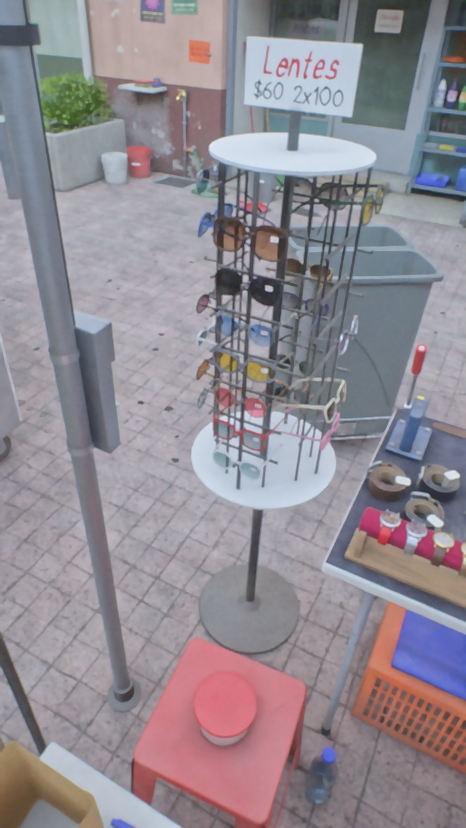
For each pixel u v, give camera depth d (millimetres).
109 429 1008
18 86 650
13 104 660
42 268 787
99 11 5614
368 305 2014
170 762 1082
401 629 1500
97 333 887
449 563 991
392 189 5935
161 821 802
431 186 5749
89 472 1039
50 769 685
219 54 5289
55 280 801
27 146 689
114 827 794
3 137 4996
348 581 1084
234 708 1098
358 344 2125
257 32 5746
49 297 814
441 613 1013
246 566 1972
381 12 5453
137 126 6100
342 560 1095
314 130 6292
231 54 5345
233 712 1091
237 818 1038
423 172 5995
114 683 1568
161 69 5632
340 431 2382
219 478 1354
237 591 1872
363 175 6027
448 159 5817
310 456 1425
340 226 2364
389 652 1450
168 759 1086
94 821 667
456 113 5277
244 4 5366
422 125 5461
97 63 5926
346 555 1091
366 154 978
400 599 1041
